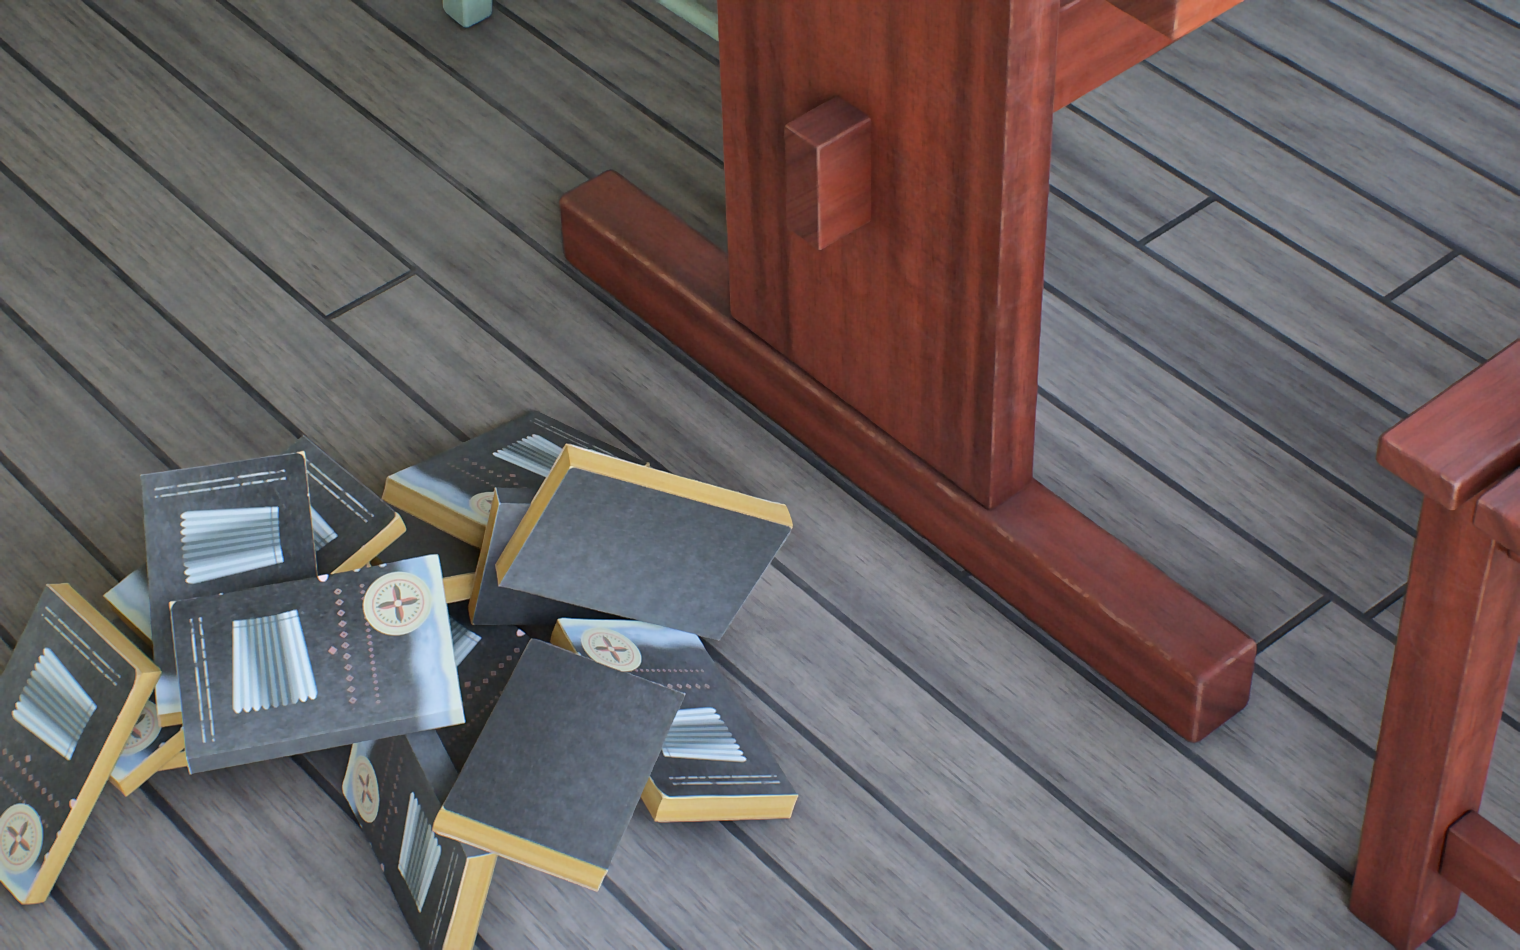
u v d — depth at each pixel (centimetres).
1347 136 245.2
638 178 244.0
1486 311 228.5
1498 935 185.2
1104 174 242.5
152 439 222.2
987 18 176.4
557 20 261.0
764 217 208.8
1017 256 188.9
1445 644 165.5
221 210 242.4
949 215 189.9
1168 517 213.0
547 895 189.3
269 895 190.1
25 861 188.9
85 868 192.2
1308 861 189.7
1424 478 152.7
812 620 206.4
